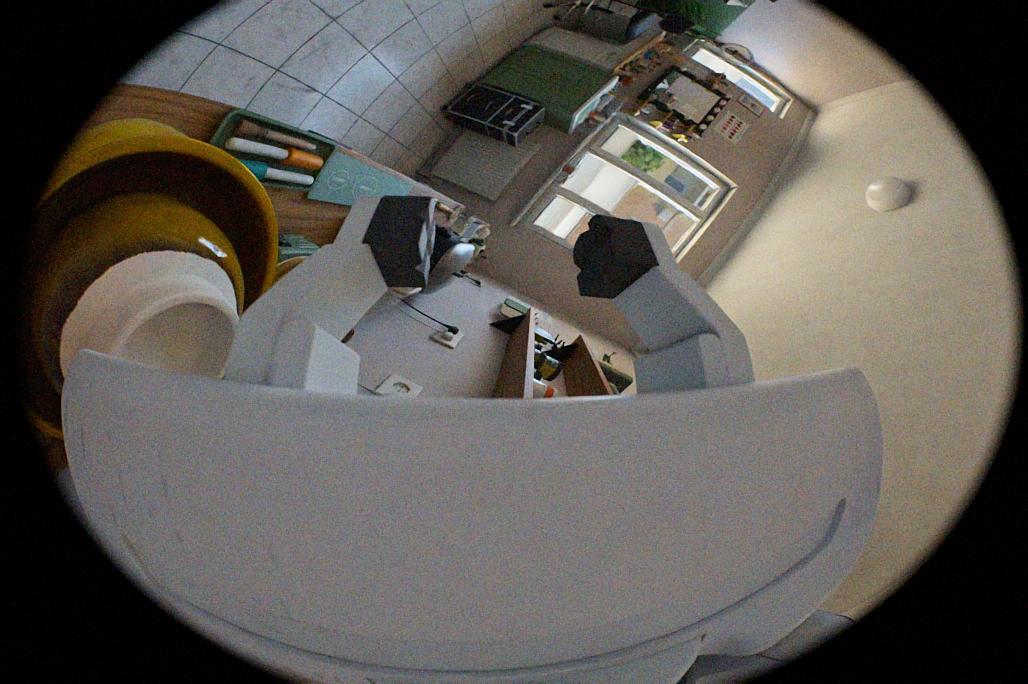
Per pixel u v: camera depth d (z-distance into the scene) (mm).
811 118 1355
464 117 1499
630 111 1742
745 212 2017
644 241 54
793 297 1283
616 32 1192
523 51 1241
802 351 1061
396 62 785
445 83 1230
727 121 1657
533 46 1223
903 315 545
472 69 1247
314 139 275
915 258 493
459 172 1991
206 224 79
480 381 812
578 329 2231
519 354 839
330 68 566
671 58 1396
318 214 436
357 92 828
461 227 1468
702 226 2205
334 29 347
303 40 317
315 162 299
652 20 762
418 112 1346
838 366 817
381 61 716
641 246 53
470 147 1902
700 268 2264
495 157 1932
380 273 51
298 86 546
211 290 85
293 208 364
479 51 1074
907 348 487
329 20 278
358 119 1021
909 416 363
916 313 473
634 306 62
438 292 1356
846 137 920
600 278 59
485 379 837
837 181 1087
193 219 70
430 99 1299
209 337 103
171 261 61
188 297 68
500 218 2219
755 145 1718
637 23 762
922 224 418
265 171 231
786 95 1324
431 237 58
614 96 1574
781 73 1053
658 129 1802
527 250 2310
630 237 53
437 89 1242
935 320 362
